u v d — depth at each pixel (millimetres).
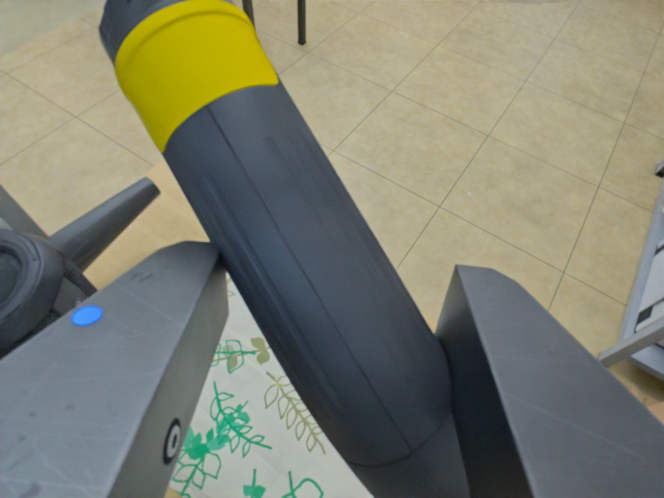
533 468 63
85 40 1867
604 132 1723
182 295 88
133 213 371
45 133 1537
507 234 1402
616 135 1717
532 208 1472
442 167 1556
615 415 73
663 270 1137
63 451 59
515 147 1640
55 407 65
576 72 1949
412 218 1416
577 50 2055
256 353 377
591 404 75
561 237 1409
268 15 2063
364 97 1754
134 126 1582
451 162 1573
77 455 59
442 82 1843
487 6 2240
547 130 1707
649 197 1535
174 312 84
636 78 1954
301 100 1720
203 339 95
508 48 2025
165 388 73
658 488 63
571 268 1342
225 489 318
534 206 1477
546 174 1568
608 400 76
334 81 1802
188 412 88
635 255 1385
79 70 1748
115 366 72
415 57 1936
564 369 81
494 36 2078
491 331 88
